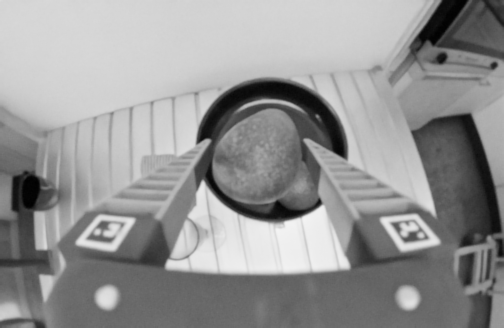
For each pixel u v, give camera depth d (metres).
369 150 0.435
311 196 0.330
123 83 0.389
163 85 0.427
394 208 0.093
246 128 0.176
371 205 0.093
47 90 0.328
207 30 0.323
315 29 0.356
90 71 0.331
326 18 0.333
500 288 0.926
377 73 0.482
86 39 0.267
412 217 0.079
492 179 1.216
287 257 0.378
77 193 0.408
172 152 0.434
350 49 0.418
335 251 0.385
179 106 0.463
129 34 0.289
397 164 0.426
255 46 0.378
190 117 0.456
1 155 0.917
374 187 0.112
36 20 0.191
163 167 0.132
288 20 0.331
